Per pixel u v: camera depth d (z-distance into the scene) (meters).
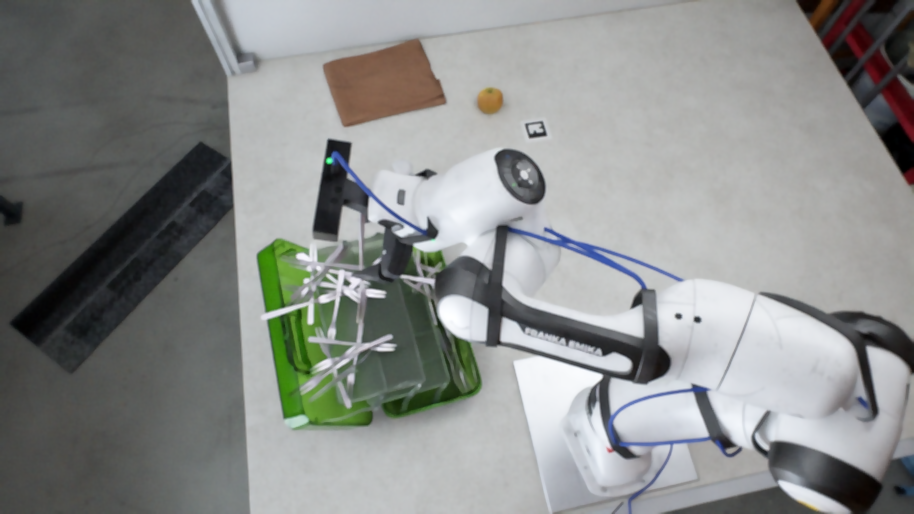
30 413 2.087
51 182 2.486
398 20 1.641
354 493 1.196
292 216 1.461
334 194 0.698
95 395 2.118
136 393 2.124
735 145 1.579
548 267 0.699
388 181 0.719
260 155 1.534
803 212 1.496
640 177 1.530
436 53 1.693
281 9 1.532
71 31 2.841
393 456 1.228
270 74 1.648
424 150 1.552
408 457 1.227
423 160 1.538
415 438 1.244
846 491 0.582
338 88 1.607
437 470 1.218
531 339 0.625
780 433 0.643
